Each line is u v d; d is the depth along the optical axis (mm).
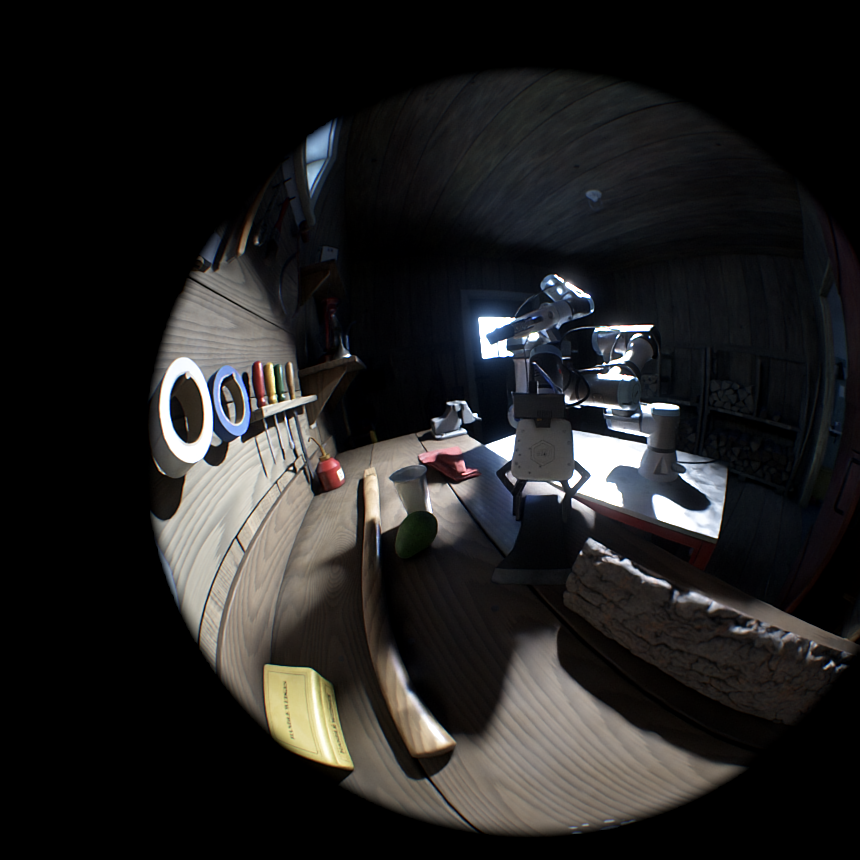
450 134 364
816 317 826
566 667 167
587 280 3284
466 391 2778
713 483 567
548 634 207
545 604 255
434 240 1683
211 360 90
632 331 481
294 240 249
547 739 93
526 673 163
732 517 1465
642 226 1484
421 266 2007
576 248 2196
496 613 236
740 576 947
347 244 1122
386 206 898
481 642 199
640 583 178
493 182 944
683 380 2656
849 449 295
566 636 202
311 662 113
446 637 201
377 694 114
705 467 664
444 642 195
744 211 610
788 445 1599
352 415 1601
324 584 239
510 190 1069
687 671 115
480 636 206
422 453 782
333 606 207
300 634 142
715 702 79
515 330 489
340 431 1116
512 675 162
